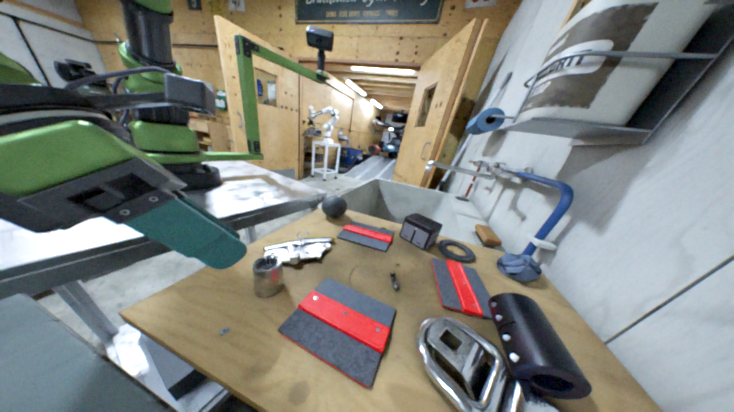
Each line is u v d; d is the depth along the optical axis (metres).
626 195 0.243
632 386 0.170
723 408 0.133
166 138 0.404
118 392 0.115
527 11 1.101
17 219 0.099
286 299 0.200
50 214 0.089
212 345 0.150
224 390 0.577
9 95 0.088
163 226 0.120
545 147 0.457
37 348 0.129
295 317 0.180
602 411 0.149
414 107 2.108
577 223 0.299
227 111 3.243
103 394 0.114
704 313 0.154
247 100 0.548
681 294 0.172
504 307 0.189
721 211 0.163
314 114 3.151
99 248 0.241
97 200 0.103
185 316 0.168
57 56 3.360
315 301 0.197
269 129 2.493
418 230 0.334
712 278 0.156
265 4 2.371
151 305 0.173
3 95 0.087
